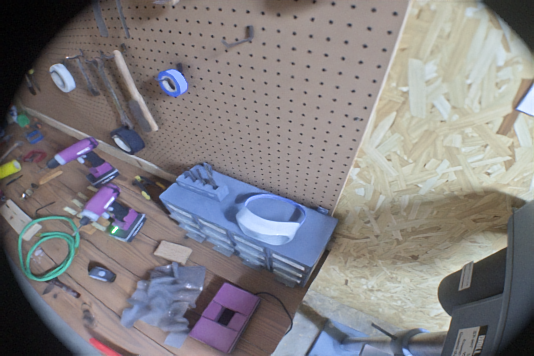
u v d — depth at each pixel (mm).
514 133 318
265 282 790
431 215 534
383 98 378
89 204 692
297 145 520
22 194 997
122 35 483
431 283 783
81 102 868
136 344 643
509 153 344
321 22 306
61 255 816
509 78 268
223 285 708
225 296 687
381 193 554
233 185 742
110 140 1037
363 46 308
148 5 391
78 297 717
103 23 426
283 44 355
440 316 986
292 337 1399
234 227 645
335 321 1429
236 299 682
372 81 341
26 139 1276
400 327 1408
